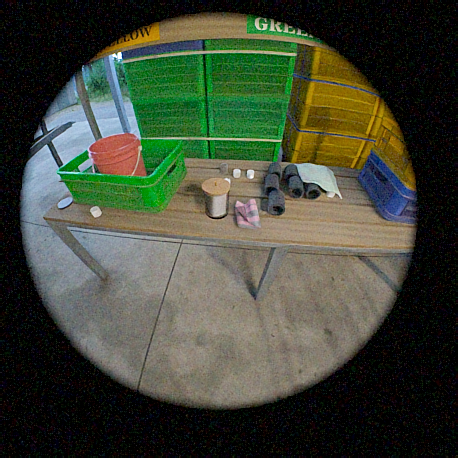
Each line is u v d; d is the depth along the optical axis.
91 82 7.350
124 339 0.730
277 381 0.605
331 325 0.754
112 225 0.566
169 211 0.611
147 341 0.730
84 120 3.935
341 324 0.752
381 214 0.560
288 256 1.055
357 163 1.429
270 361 0.667
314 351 0.679
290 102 1.611
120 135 0.613
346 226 0.542
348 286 0.892
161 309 0.841
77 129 3.357
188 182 0.743
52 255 1.060
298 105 1.354
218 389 0.595
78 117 4.346
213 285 0.933
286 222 0.562
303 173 0.677
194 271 0.996
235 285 0.931
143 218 0.587
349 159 1.407
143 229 0.558
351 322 0.751
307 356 0.668
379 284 0.877
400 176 0.474
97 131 0.828
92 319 0.785
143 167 0.626
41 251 1.079
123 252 1.094
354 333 0.709
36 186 1.741
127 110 4.294
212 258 1.056
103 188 0.557
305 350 0.687
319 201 0.646
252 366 0.657
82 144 2.608
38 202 1.509
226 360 0.678
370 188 0.636
